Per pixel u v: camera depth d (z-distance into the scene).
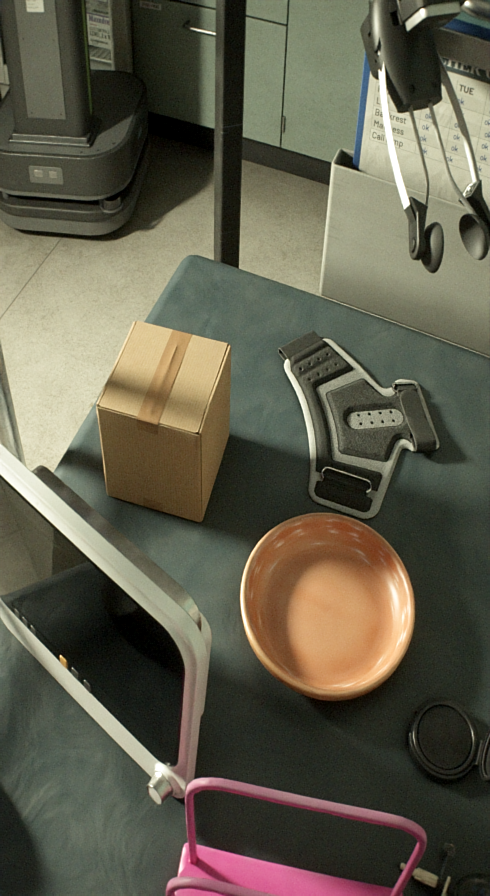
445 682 0.679
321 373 0.876
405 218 0.898
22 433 1.840
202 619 0.578
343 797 0.620
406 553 0.756
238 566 0.744
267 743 0.645
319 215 2.360
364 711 0.663
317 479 0.800
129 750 0.630
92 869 0.582
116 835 0.598
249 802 0.617
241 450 0.825
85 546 0.532
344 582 0.725
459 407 0.868
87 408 1.889
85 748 0.638
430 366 0.903
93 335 2.035
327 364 0.885
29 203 2.181
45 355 1.990
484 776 0.606
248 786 0.469
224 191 1.229
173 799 0.616
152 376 0.732
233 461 0.816
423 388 0.883
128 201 2.212
